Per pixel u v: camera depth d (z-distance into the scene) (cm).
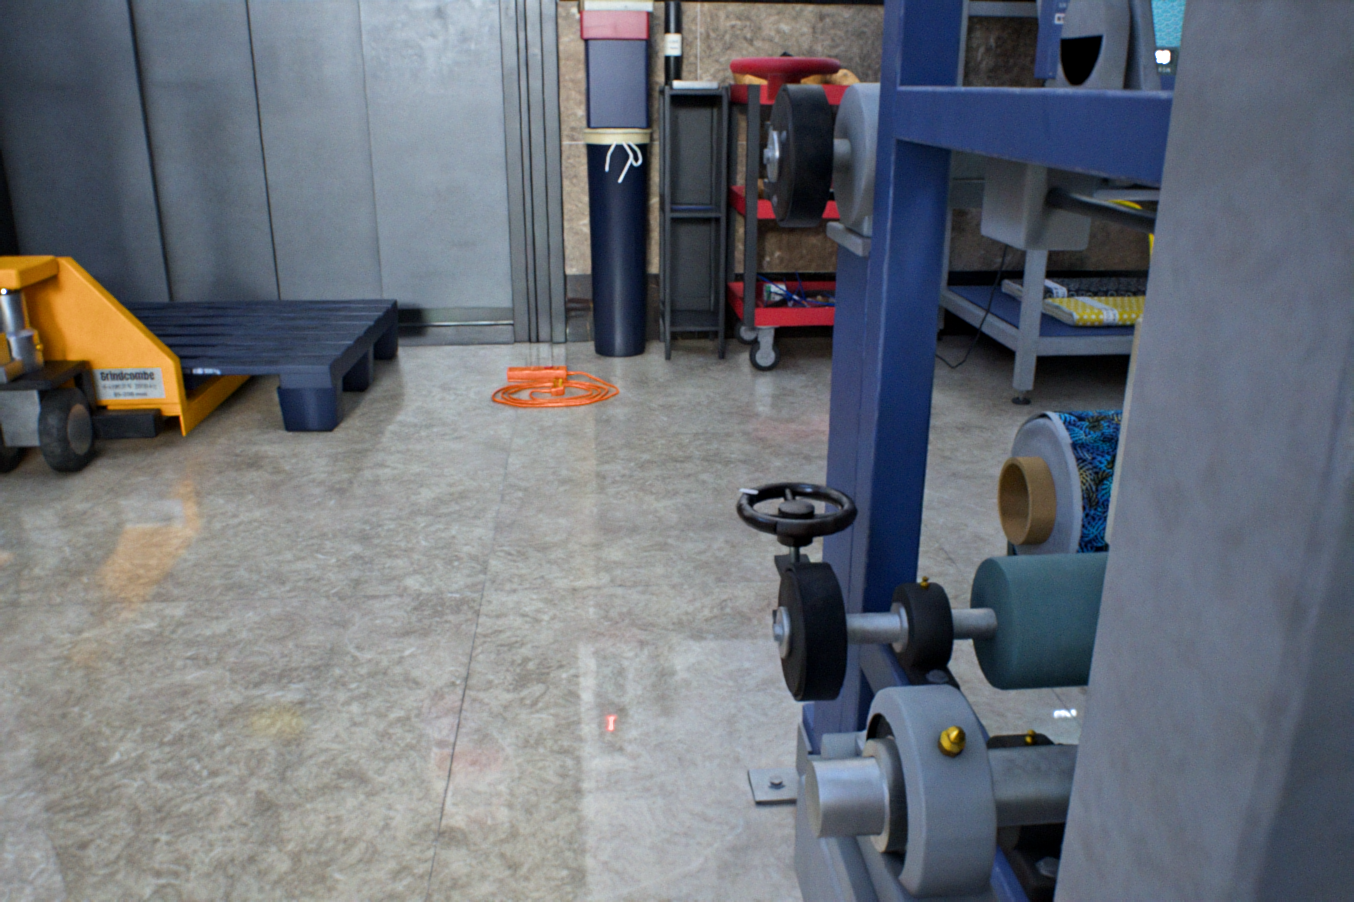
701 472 227.3
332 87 338.6
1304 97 12.0
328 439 247.1
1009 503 111.0
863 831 34.1
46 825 117.5
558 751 132.2
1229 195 13.5
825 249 339.0
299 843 115.6
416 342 337.6
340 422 259.5
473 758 130.7
